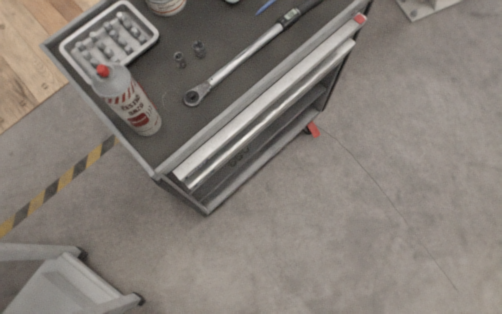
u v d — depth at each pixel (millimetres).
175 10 834
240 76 793
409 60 1783
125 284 1499
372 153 1645
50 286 1199
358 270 1497
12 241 1560
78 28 840
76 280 1299
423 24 1843
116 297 1290
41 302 1184
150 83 792
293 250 1527
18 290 1499
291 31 824
